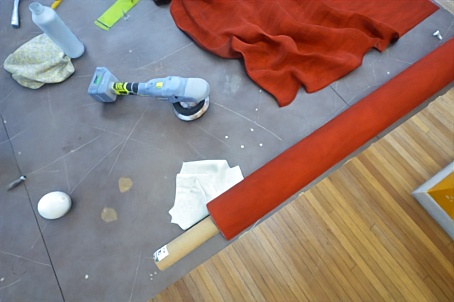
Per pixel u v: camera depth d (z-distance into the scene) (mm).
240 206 604
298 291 1392
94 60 949
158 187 763
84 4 1058
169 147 807
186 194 749
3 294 681
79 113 871
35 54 911
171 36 969
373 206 1528
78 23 1021
